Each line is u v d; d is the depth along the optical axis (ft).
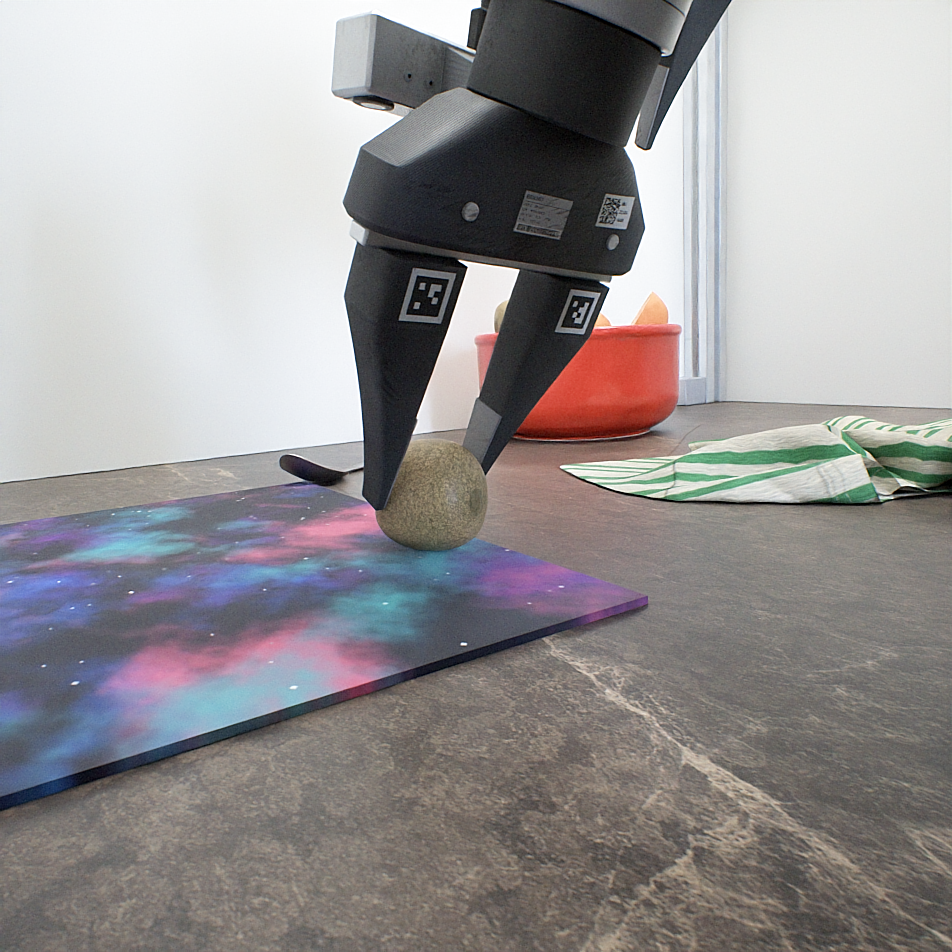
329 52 2.324
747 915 0.371
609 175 0.854
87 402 2.062
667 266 3.234
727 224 3.221
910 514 1.150
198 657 0.707
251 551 1.092
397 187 0.717
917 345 2.634
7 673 0.694
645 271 3.165
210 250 2.195
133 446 2.138
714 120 3.149
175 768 0.534
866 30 2.638
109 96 2.011
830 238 2.847
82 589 0.947
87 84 1.980
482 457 1.057
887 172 2.642
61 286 1.998
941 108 2.473
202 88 2.135
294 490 1.583
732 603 0.806
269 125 2.249
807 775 0.486
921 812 0.443
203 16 2.117
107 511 1.457
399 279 0.776
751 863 0.408
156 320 2.135
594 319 1.009
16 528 1.342
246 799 0.491
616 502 1.346
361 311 0.809
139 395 2.132
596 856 0.419
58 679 0.674
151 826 0.468
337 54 0.862
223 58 2.157
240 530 1.233
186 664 0.692
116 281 2.068
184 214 2.145
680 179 3.219
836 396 2.910
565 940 0.362
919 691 0.590
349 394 2.486
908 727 0.538
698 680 0.628
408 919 0.380
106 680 0.666
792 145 2.925
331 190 2.376
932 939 0.352
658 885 0.395
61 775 0.514
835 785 0.474
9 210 1.917
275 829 0.458
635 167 3.070
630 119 0.784
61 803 0.498
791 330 3.034
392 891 0.400
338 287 2.424
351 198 0.751
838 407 2.824
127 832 0.463
